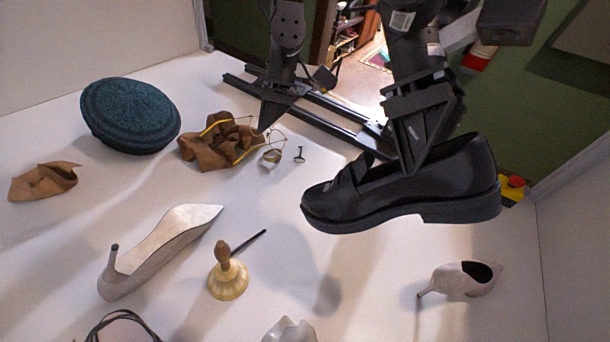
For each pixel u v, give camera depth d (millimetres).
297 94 901
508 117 1737
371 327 467
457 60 1705
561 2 1310
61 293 434
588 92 1451
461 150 265
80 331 403
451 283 424
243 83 929
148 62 962
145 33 903
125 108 566
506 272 585
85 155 641
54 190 540
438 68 246
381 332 463
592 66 1383
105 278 394
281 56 479
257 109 883
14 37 640
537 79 1539
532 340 492
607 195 544
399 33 267
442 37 274
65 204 544
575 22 1240
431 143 267
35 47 681
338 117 921
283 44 412
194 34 1072
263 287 487
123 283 405
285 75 489
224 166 664
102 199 565
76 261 471
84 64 793
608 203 532
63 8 691
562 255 571
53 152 633
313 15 2064
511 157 1875
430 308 505
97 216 536
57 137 668
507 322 508
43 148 637
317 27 2092
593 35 1233
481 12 233
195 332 423
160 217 555
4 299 417
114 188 588
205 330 427
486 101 1753
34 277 444
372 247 580
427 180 288
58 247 483
